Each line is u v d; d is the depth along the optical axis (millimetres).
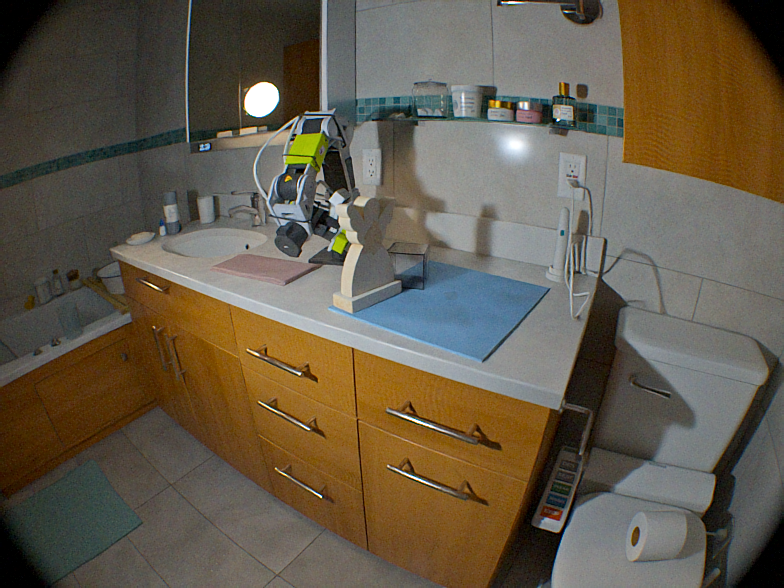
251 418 1061
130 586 830
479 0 834
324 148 801
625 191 837
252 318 880
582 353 1039
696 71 501
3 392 977
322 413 860
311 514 1102
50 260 1663
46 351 1171
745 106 463
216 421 1222
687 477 703
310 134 794
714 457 694
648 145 622
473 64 922
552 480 804
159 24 1551
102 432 1462
